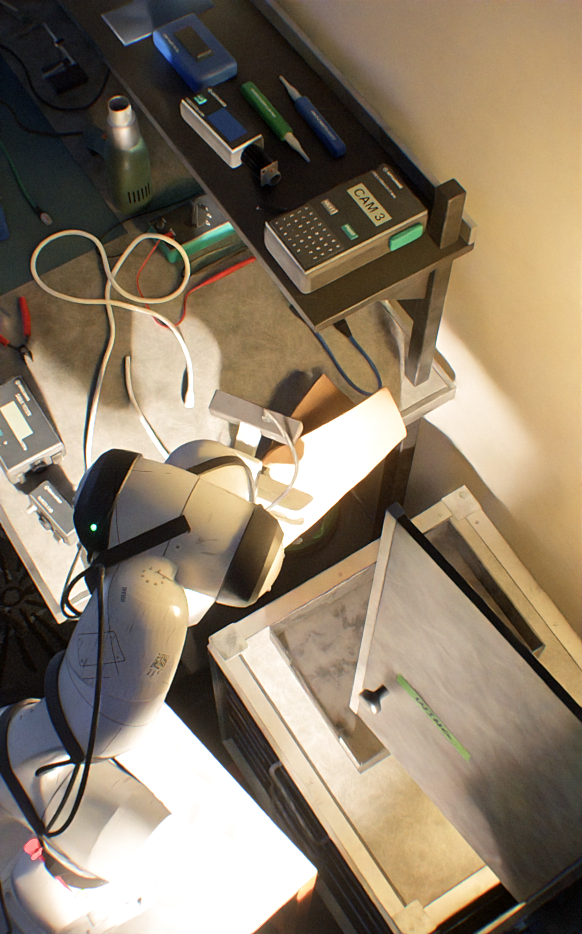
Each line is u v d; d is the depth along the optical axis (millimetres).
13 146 2198
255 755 2271
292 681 1919
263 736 2050
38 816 1282
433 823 1820
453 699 1145
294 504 1715
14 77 2278
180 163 2186
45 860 1489
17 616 2719
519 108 1470
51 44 2323
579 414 1715
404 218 1617
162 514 1210
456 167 1676
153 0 1872
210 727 2612
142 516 1210
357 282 1631
